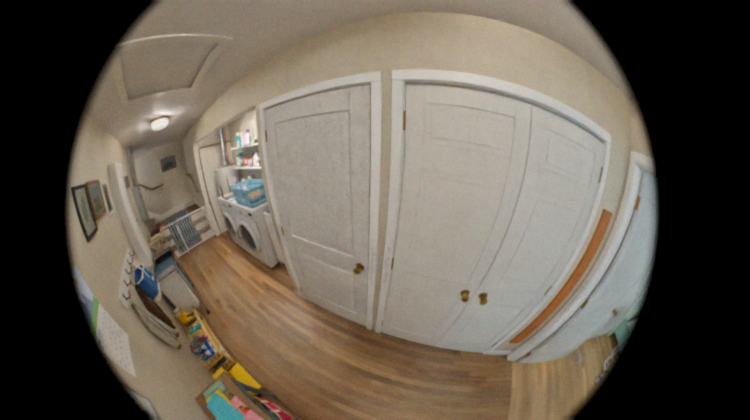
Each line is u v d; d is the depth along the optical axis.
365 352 1.248
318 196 1.041
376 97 0.645
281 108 0.889
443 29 0.379
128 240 0.479
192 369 0.395
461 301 0.893
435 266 0.881
